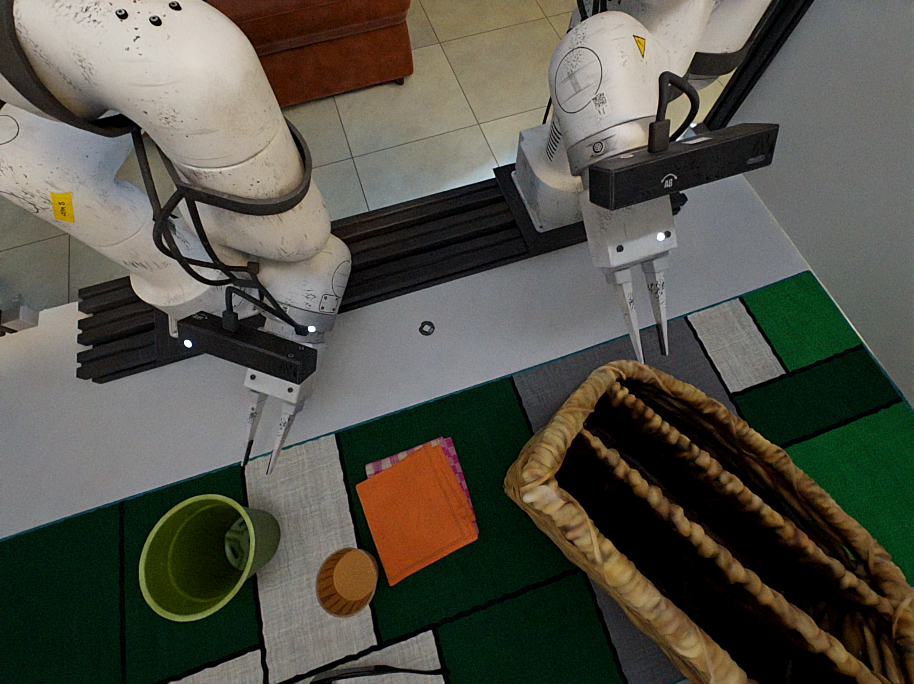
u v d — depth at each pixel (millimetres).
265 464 541
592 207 333
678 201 644
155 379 585
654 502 334
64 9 181
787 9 537
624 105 290
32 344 606
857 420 557
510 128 1777
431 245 625
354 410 567
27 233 1593
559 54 305
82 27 183
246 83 216
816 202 605
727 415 444
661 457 461
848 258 585
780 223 671
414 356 595
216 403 572
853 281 588
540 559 498
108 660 464
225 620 477
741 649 440
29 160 325
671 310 620
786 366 585
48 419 565
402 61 1731
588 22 287
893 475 531
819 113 564
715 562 326
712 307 620
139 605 483
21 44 190
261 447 550
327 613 479
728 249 658
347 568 495
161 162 1719
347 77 1714
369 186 1666
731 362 588
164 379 585
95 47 185
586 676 456
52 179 337
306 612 479
